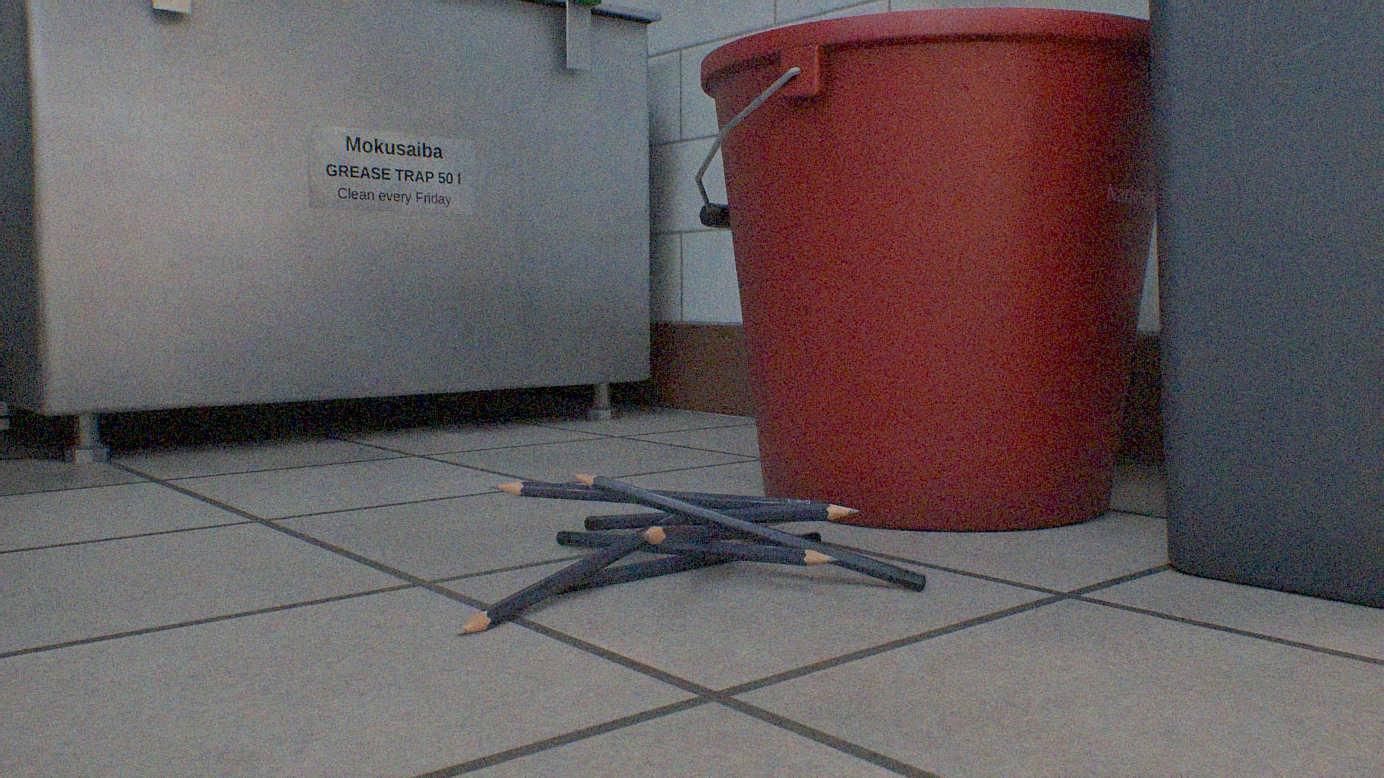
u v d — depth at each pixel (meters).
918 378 0.634
